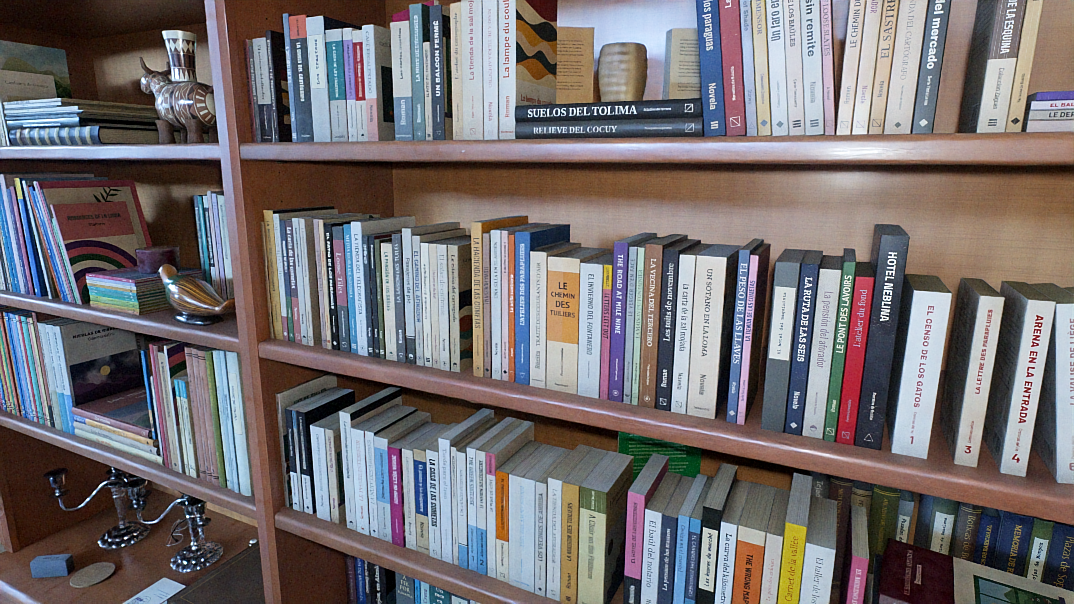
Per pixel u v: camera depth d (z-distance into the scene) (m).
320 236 0.975
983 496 0.604
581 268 0.783
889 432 0.699
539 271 0.811
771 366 0.699
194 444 1.230
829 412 0.680
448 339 0.900
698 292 0.723
